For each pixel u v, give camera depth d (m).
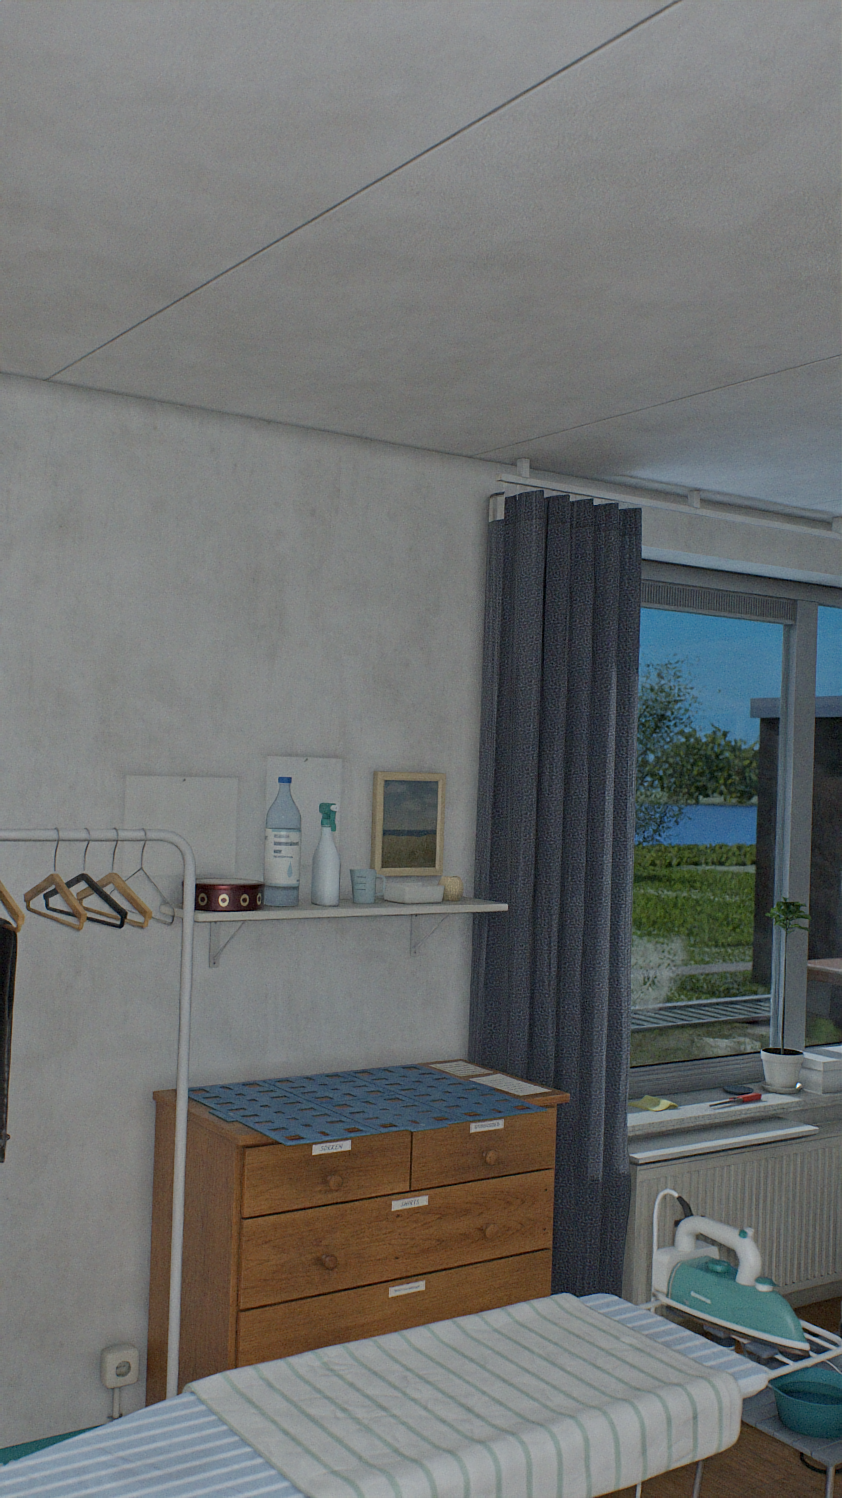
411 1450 1.836
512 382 3.216
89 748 3.410
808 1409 2.964
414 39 1.712
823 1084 4.861
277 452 3.681
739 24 1.654
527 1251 3.589
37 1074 3.349
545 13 1.644
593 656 4.112
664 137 1.953
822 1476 3.638
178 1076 3.199
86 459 3.398
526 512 3.959
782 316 2.694
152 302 2.736
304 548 3.728
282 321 2.827
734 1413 2.052
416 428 3.685
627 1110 4.123
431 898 3.759
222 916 3.367
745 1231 2.328
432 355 3.026
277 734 3.690
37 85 1.863
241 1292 3.131
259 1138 3.127
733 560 4.621
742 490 4.343
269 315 2.792
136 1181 3.490
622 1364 2.125
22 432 3.312
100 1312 3.442
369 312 2.752
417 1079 3.699
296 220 2.297
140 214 2.294
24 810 3.325
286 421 3.657
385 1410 1.947
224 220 2.307
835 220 2.223
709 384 3.179
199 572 3.563
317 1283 3.236
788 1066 4.834
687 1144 4.340
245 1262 3.134
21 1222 3.332
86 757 3.407
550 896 3.967
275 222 2.309
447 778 3.988
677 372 3.092
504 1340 2.199
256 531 3.650
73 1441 1.838
